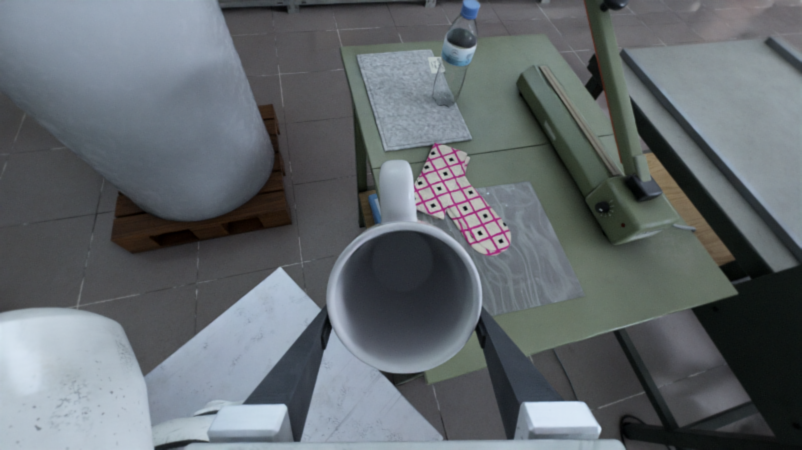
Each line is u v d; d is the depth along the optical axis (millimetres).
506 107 738
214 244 1410
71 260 1319
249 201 1380
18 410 149
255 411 114
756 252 730
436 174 614
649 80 974
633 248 587
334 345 526
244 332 522
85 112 812
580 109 759
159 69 814
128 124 870
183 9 796
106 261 1331
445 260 239
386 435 474
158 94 850
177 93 883
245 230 1436
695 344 1402
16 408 149
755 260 733
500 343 156
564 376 1287
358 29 2267
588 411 114
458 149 662
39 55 680
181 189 1135
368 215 1210
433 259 264
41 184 1468
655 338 1398
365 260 251
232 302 1301
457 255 181
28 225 1372
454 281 219
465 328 176
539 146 688
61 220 1396
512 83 781
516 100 753
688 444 970
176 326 1239
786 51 1136
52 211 1412
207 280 1333
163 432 271
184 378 484
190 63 869
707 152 861
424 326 216
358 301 220
